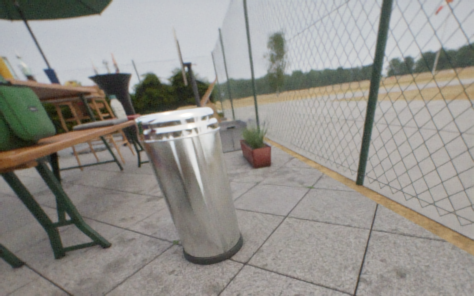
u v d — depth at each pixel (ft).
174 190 2.284
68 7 12.484
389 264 2.460
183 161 2.109
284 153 7.337
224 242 2.765
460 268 2.293
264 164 6.203
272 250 2.923
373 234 2.965
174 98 20.397
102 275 2.890
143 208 4.686
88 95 6.951
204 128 2.079
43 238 4.018
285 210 3.848
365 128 3.805
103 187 6.389
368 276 2.346
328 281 2.349
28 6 11.976
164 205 4.689
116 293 2.574
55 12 12.599
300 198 4.199
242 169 6.305
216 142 2.266
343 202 3.853
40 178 8.486
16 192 2.776
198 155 2.136
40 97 6.444
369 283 2.265
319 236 3.068
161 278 2.706
